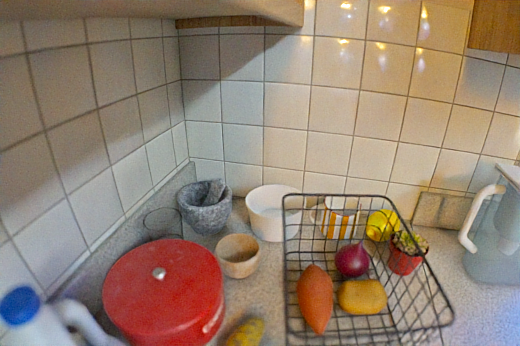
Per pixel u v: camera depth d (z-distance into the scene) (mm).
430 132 568
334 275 525
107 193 452
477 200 436
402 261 491
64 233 358
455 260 546
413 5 456
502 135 522
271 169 709
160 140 603
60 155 340
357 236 632
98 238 437
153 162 587
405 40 493
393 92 550
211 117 677
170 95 614
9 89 244
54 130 323
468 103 515
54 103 316
